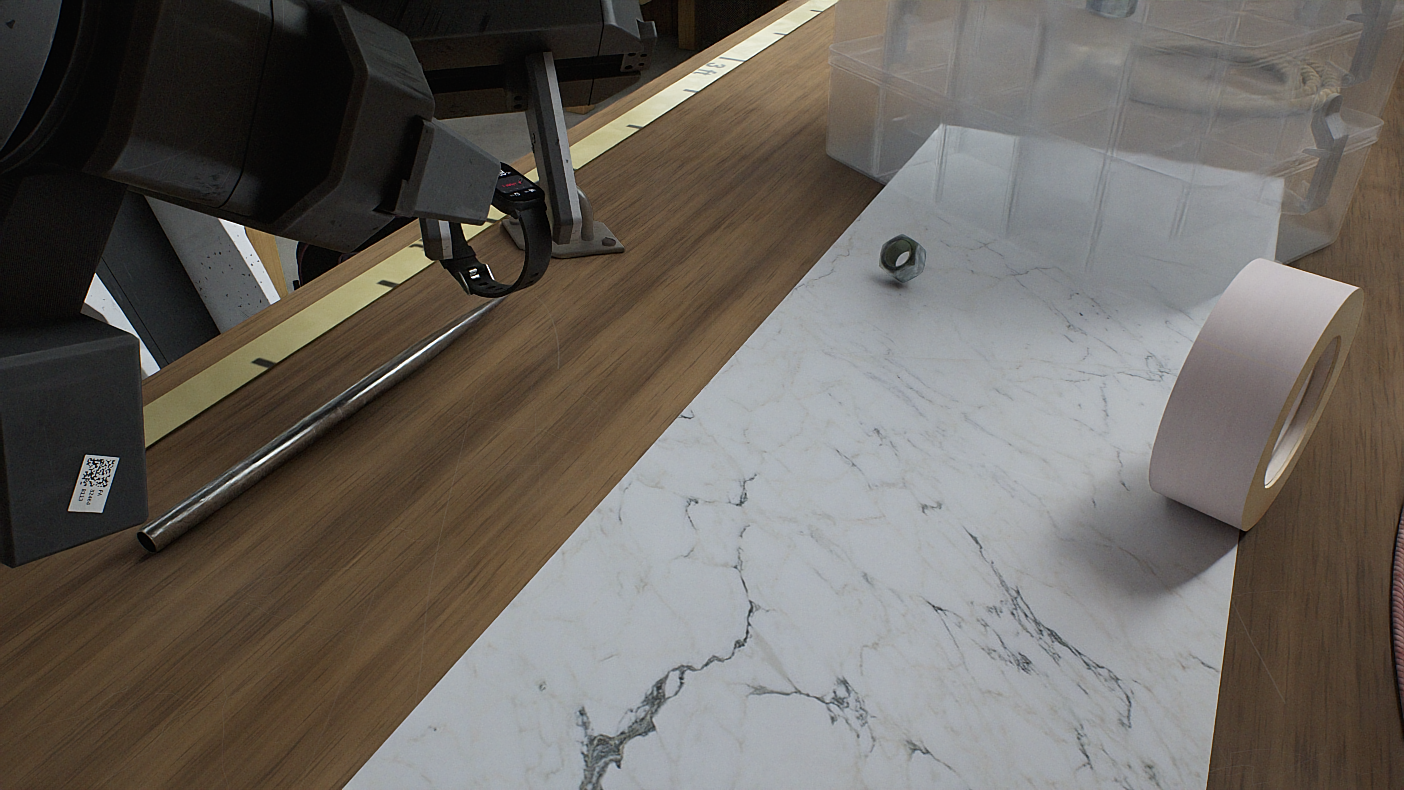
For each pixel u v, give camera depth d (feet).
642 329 1.513
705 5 10.000
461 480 1.231
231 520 1.172
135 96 0.689
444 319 1.535
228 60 0.736
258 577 1.099
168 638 1.029
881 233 1.768
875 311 1.553
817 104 2.297
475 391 1.382
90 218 0.784
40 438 0.726
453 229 1.279
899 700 0.967
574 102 1.342
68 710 0.958
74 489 0.758
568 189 1.190
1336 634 1.037
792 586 1.087
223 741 0.931
